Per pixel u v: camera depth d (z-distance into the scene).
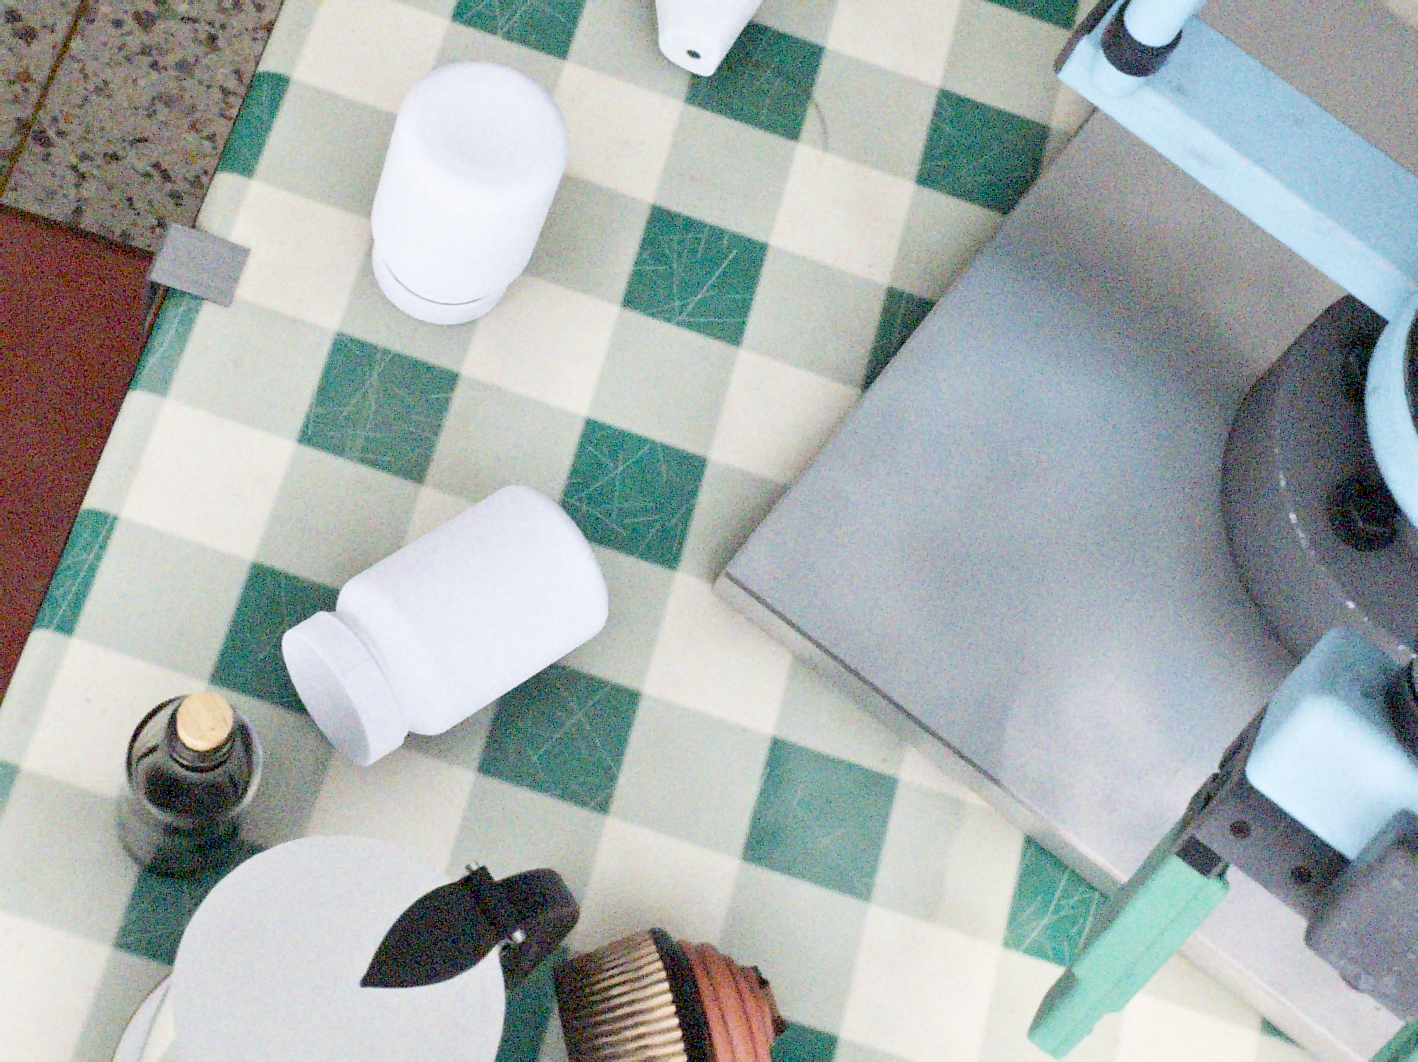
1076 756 0.944
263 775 0.902
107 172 1.838
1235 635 0.976
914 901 0.929
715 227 1.024
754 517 0.978
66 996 0.859
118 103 1.861
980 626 0.957
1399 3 1.137
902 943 0.922
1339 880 0.669
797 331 1.013
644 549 0.964
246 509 0.940
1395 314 0.946
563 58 1.042
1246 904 0.933
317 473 0.950
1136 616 0.971
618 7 1.057
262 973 0.684
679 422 0.987
